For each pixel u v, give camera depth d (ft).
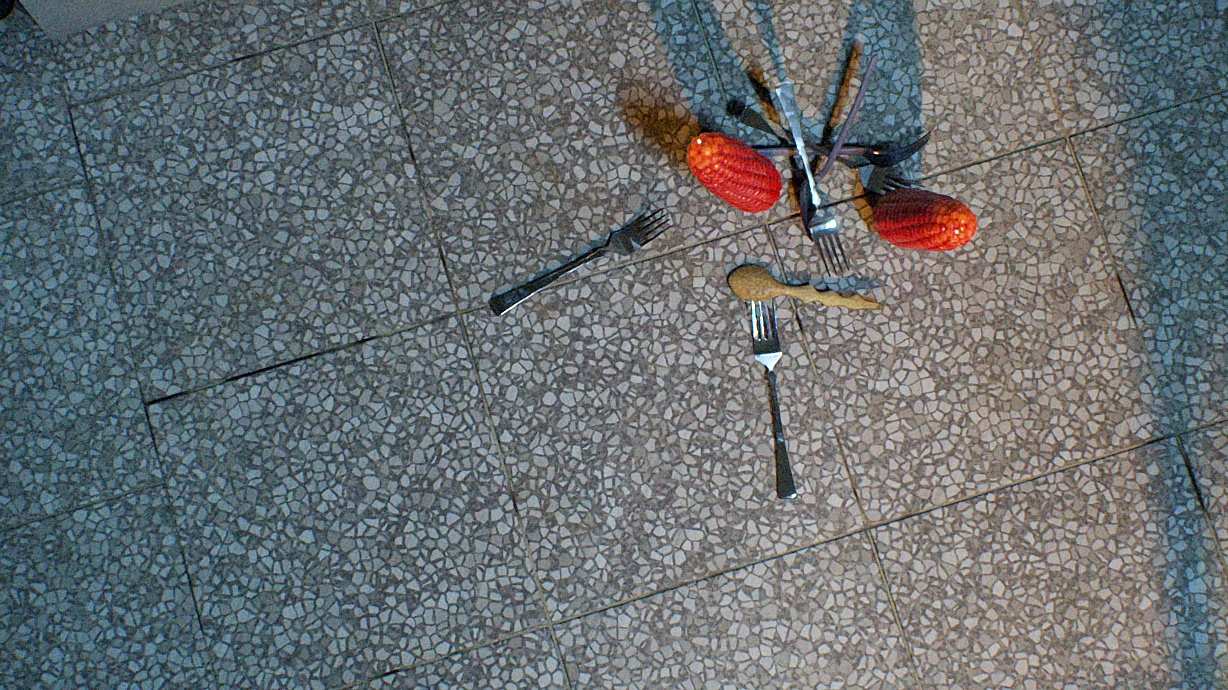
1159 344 5.875
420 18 6.075
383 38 6.059
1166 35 6.087
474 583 5.697
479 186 5.956
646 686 5.640
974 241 5.937
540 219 5.936
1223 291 5.913
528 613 5.681
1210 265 5.930
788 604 5.695
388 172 5.963
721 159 5.477
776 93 5.818
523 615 5.679
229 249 5.905
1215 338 5.881
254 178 5.953
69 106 6.004
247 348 5.840
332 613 5.674
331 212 5.933
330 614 5.673
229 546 5.712
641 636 5.670
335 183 5.953
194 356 5.833
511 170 5.968
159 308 5.863
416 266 5.900
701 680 5.645
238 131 5.985
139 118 5.990
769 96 6.029
